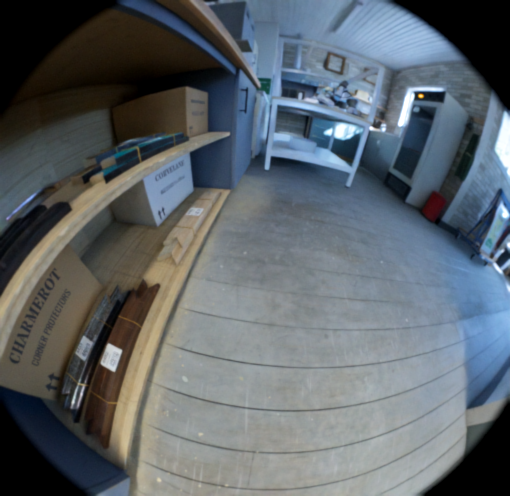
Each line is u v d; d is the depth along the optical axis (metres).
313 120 2.422
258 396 0.368
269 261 0.728
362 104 2.220
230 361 0.437
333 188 1.468
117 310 0.372
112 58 0.134
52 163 0.254
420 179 1.332
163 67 0.338
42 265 0.090
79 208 0.150
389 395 0.330
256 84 0.780
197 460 0.208
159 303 0.432
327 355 0.459
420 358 0.402
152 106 0.412
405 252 0.885
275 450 0.250
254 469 0.204
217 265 0.689
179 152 0.350
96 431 0.131
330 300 0.609
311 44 0.570
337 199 1.285
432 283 0.699
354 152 2.707
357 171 2.359
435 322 0.511
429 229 1.270
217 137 0.569
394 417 0.265
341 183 1.641
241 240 0.808
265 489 0.152
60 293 0.252
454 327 0.469
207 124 0.654
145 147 0.279
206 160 0.834
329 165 1.427
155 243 0.600
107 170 0.210
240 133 0.799
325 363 0.440
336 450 0.230
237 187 1.235
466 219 1.159
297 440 0.270
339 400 0.350
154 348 0.344
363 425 0.275
